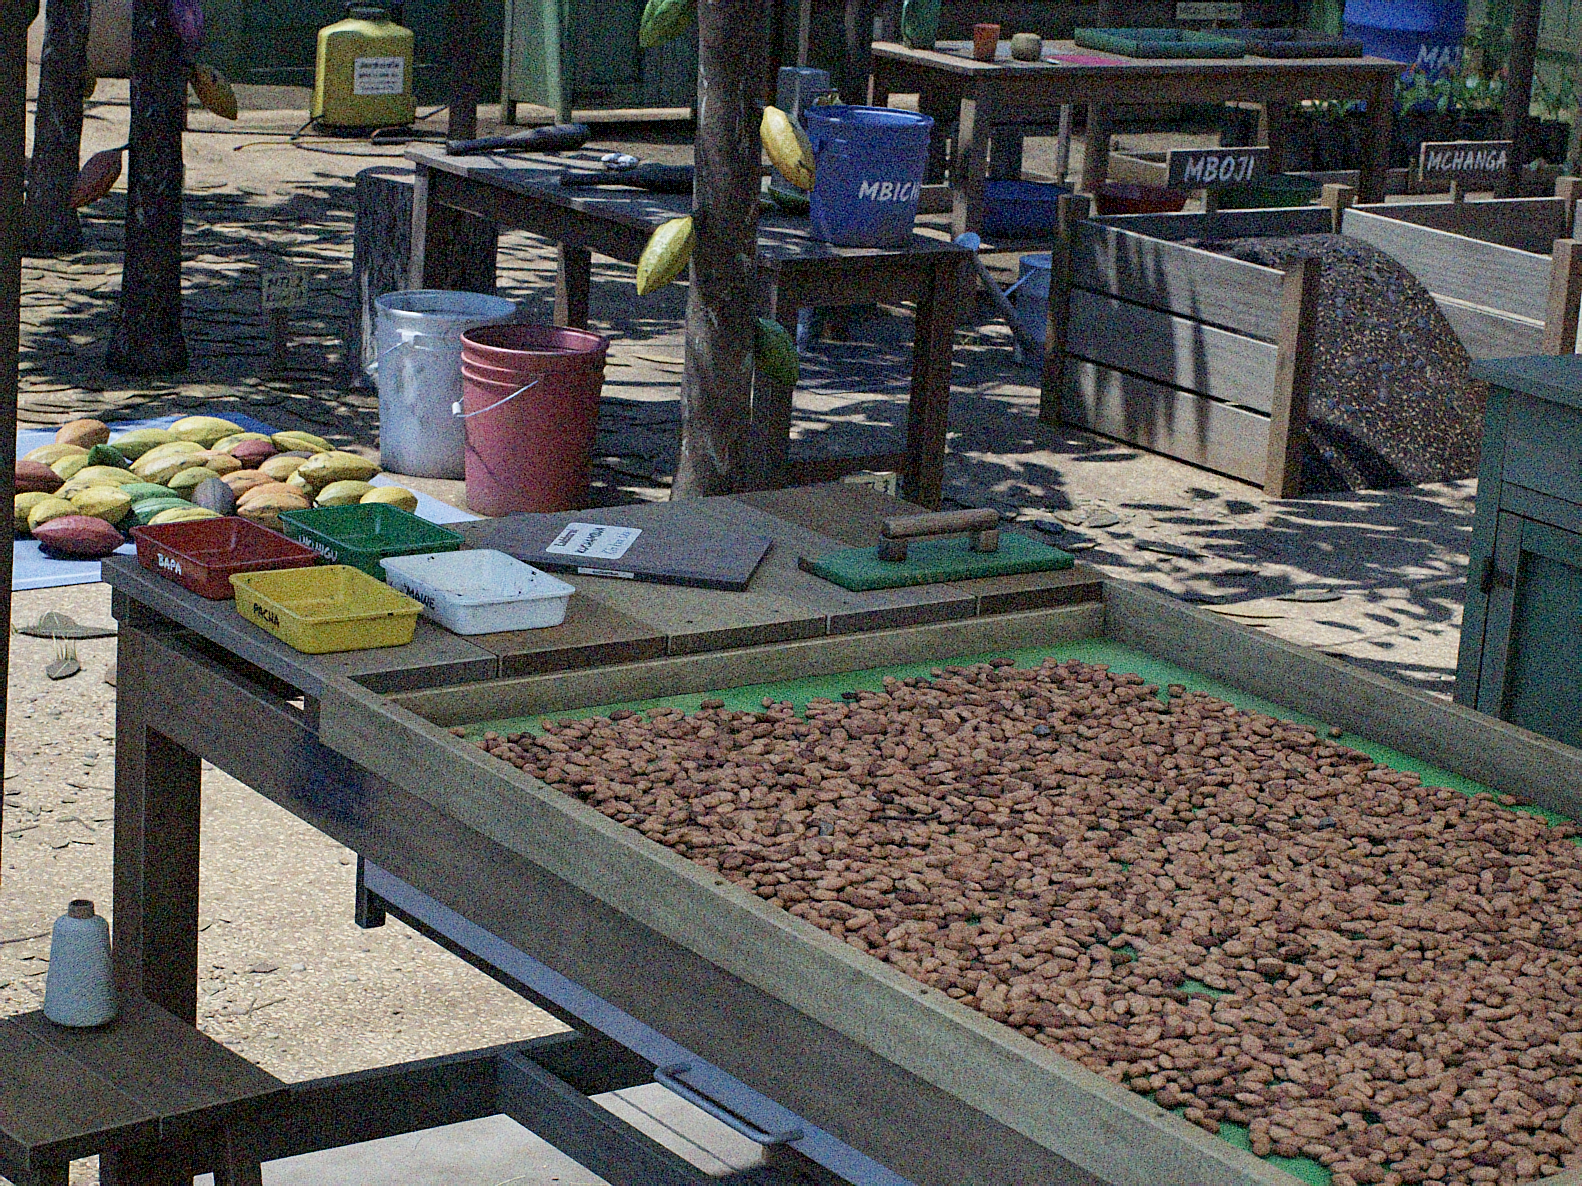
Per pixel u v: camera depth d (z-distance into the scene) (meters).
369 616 3.565
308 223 11.189
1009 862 3.259
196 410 8.553
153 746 3.852
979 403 9.227
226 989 5.033
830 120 7.528
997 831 3.348
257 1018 4.938
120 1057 3.610
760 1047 2.980
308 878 5.494
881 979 2.814
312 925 5.301
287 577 3.701
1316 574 7.746
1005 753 3.561
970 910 3.132
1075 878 3.208
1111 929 3.119
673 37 6.982
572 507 7.765
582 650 3.659
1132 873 3.254
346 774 3.491
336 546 3.836
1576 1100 2.779
